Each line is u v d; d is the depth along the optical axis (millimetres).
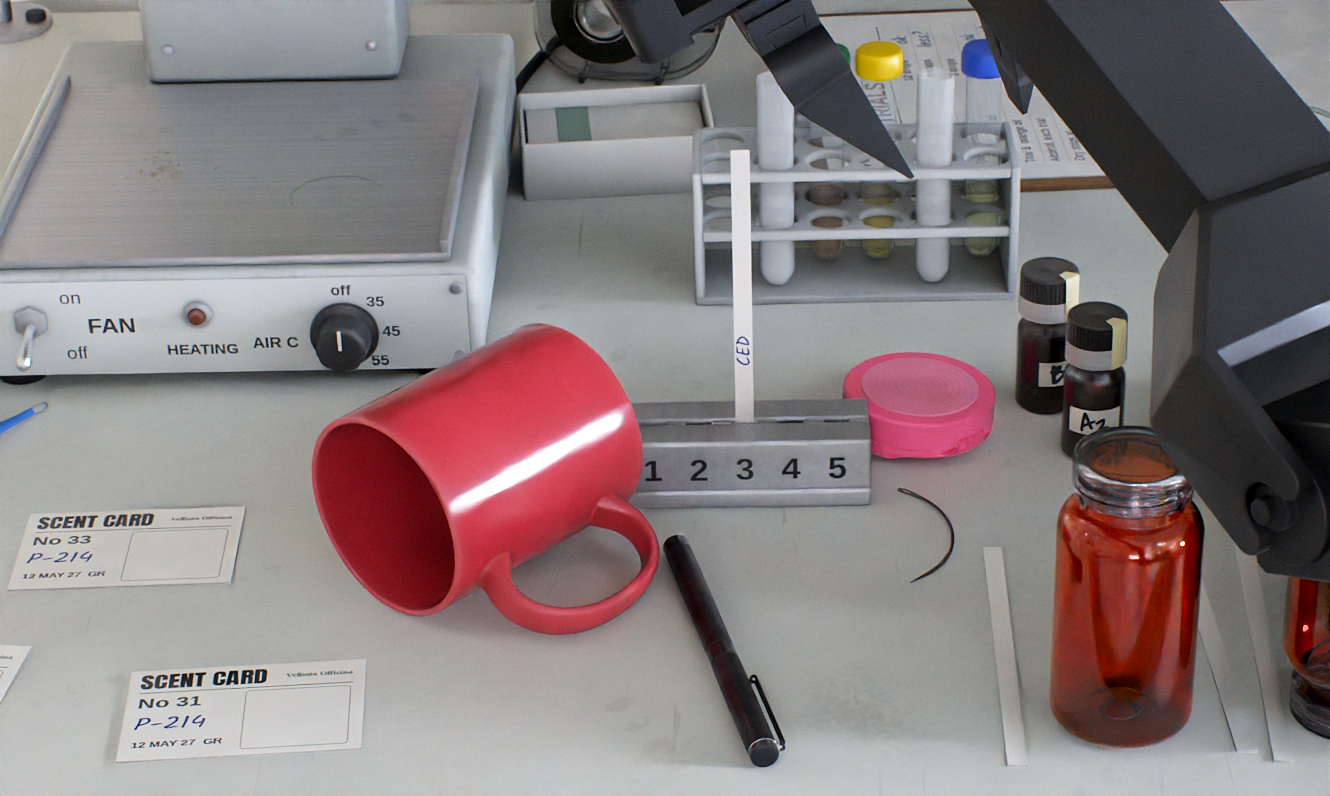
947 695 1069
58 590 1144
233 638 1112
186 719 1066
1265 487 593
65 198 1308
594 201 1430
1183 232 628
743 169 1129
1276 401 607
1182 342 606
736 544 1160
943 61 1554
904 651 1094
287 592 1139
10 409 1268
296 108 1386
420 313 1256
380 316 1257
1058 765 1031
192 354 1267
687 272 1363
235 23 1406
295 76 1419
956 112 1498
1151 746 1040
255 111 1384
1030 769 1030
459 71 1429
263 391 1276
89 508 1196
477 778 1033
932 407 1205
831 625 1110
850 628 1108
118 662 1100
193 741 1055
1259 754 1034
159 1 1400
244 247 1262
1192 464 607
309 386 1279
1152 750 1038
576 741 1051
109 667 1098
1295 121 648
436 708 1070
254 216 1287
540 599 1130
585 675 1086
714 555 1154
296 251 1257
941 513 1174
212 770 1041
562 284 1355
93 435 1247
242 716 1067
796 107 836
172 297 1254
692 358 1292
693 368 1284
